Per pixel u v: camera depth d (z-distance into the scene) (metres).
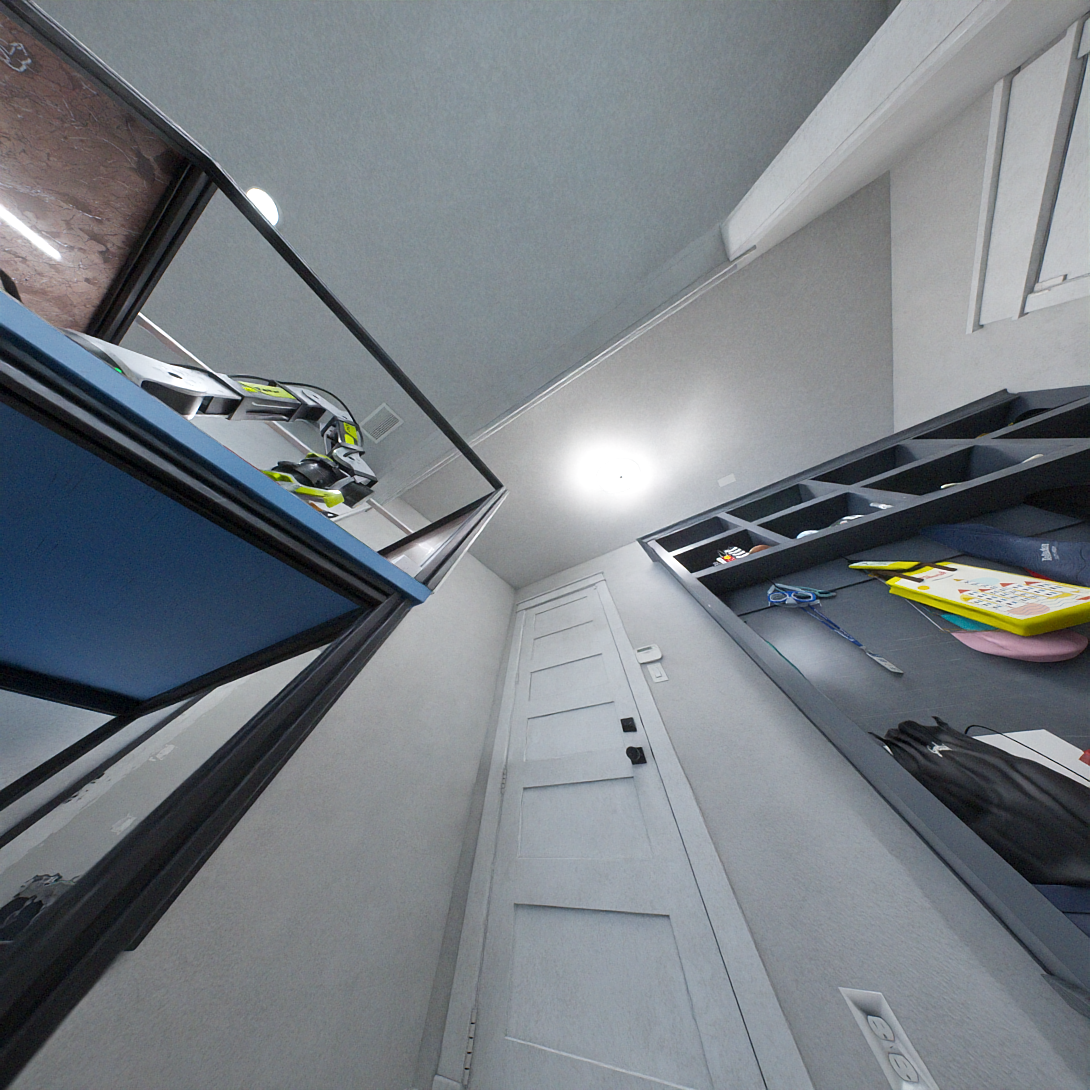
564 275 1.541
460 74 1.164
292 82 1.186
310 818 0.891
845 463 1.652
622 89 1.176
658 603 1.822
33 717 0.648
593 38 1.107
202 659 0.483
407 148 1.286
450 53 1.135
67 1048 0.496
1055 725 0.701
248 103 1.221
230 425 1.554
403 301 1.629
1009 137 1.013
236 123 1.255
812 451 2.120
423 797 1.178
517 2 1.066
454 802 1.264
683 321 1.653
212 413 0.409
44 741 0.641
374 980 0.797
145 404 0.232
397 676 1.420
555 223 1.421
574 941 0.814
